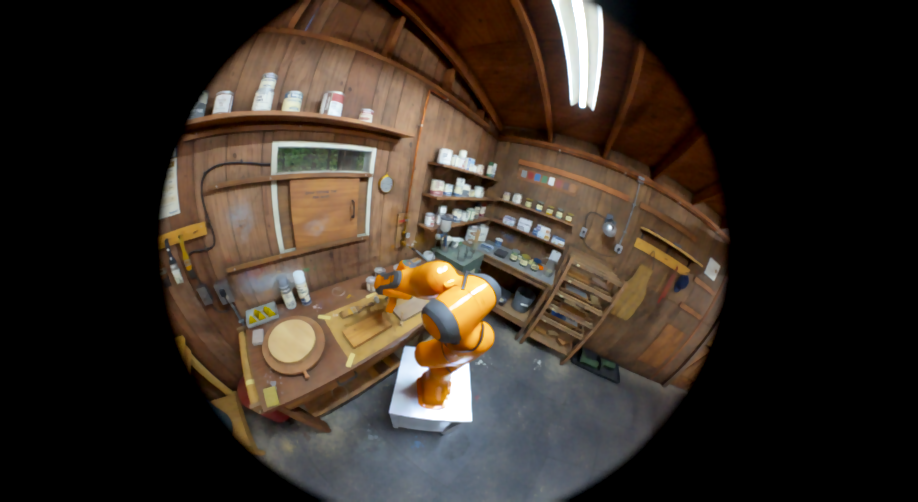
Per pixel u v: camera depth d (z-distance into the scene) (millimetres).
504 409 1041
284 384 361
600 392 1021
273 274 661
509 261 1819
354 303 921
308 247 789
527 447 667
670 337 768
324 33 310
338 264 1011
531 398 1129
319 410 632
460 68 964
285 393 331
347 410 819
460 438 790
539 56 590
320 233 828
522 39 543
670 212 808
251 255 533
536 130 1624
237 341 467
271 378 348
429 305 350
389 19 457
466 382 740
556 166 1610
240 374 442
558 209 1629
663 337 855
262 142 407
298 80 376
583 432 651
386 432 750
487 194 2240
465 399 645
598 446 435
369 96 692
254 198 478
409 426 733
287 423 468
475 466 558
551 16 266
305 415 449
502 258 1848
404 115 922
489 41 660
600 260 1468
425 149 1192
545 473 390
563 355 1620
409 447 673
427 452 656
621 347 1306
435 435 799
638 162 969
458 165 1388
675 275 810
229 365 379
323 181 732
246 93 219
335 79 504
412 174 1166
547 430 784
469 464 576
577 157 1428
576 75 469
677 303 763
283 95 368
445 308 335
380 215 1142
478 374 1390
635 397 745
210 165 231
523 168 1854
